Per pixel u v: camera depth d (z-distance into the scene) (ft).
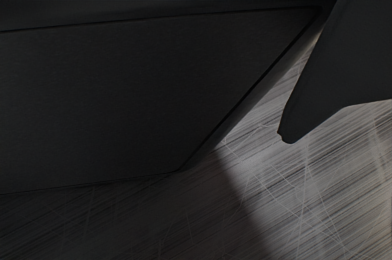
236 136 0.710
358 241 0.709
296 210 0.703
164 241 0.669
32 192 0.633
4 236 0.639
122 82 0.426
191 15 0.360
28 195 0.653
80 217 0.658
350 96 0.328
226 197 0.692
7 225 0.642
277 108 0.727
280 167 0.711
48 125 0.473
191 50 0.400
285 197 0.704
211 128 0.550
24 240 0.642
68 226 0.654
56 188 0.635
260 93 0.493
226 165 0.700
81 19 0.340
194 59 0.414
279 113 0.726
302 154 0.720
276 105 0.727
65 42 0.360
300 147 0.721
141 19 0.354
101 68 0.400
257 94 0.494
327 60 0.315
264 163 0.709
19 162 0.540
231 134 0.709
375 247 0.711
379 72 0.294
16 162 0.538
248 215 0.692
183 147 0.585
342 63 0.308
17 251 0.638
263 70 0.452
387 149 0.741
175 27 0.368
